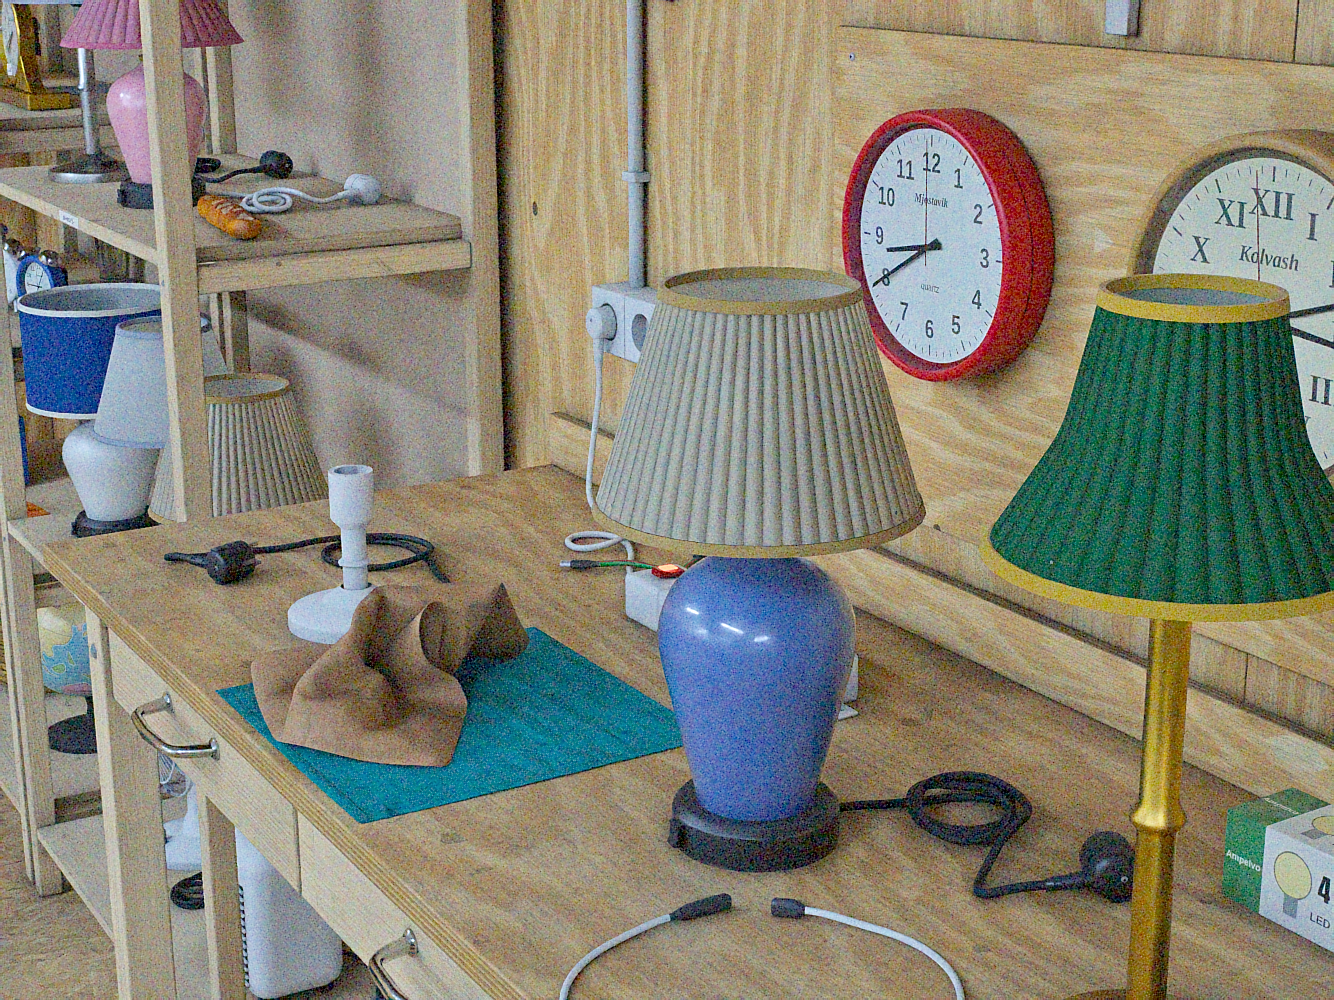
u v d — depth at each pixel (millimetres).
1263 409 1002
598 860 1405
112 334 2843
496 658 1777
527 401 2467
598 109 2218
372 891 1529
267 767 1582
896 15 1759
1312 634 1443
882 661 1770
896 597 1847
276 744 1598
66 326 2832
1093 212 1569
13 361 3112
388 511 2209
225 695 1697
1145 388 1006
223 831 2427
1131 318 1011
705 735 1375
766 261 1984
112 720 2103
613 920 1323
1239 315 994
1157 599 986
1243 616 979
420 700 1679
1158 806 1103
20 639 3139
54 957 3073
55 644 3406
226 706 1676
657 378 1308
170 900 2988
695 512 1282
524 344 2451
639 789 1517
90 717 3561
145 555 2063
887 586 1856
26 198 2709
